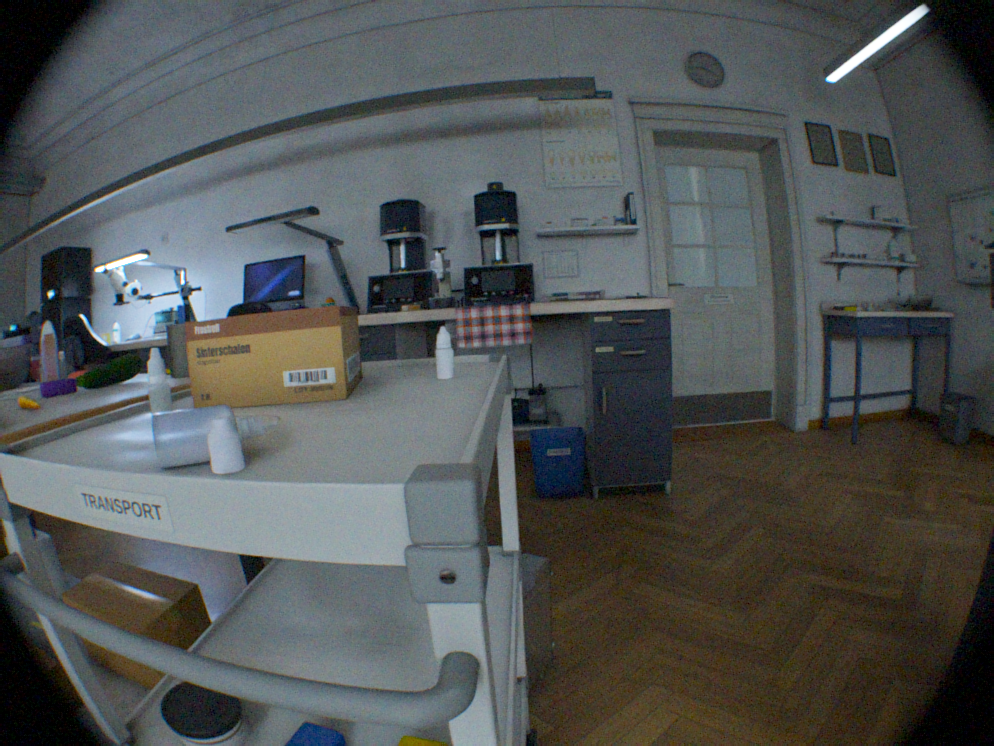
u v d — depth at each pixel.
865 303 2.936
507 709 0.420
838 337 3.136
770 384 3.574
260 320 0.461
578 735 0.923
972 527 1.308
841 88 2.868
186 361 0.831
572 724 0.965
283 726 0.376
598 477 2.412
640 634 1.313
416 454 0.284
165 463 0.244
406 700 0.176
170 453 0.244
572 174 3.168
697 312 3.577
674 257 3.549
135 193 3.461
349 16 3.060
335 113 2.540
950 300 2.546
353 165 3.287
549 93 2.463
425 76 3.167
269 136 2.594
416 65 3.160
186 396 0.560
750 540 1.792
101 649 0.706
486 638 0.221
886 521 1.644
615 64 3.047
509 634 0.571
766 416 3.604
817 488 2.174
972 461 1.941
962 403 2.202
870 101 2.846
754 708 0.887
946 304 2.604
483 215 2.834
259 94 3.270
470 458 0.240
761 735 0.786
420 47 3.139
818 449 2.765
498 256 2.959
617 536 2.013
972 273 2.218
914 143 2.602
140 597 0.796
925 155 2.502
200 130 3.344
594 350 2.342
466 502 0.201
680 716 0.930
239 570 1.734
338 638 0.556
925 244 2.780
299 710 0.173
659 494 2.430
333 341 0.476
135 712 0.316
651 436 2.367
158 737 0.300
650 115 3.052
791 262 3.120
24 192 3.459
